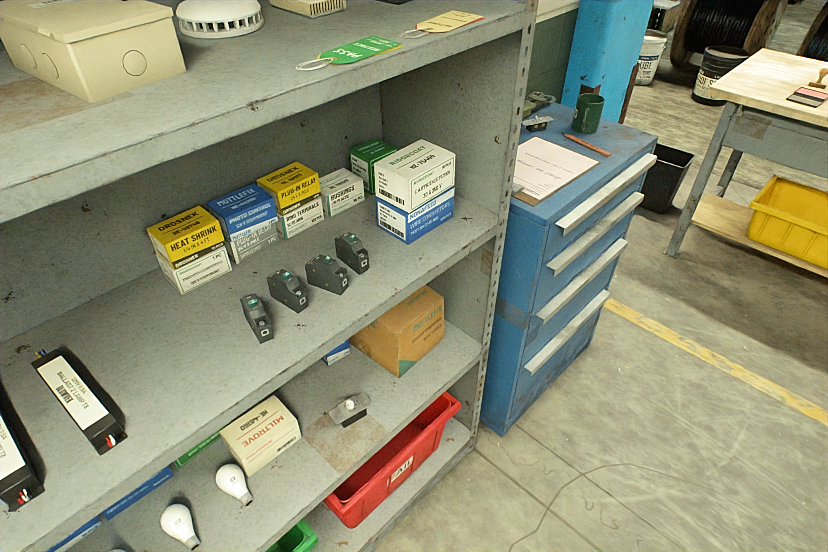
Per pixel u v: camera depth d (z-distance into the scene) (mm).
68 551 1091
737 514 1686
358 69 699
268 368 883
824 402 2009
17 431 793
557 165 1457
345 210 1241
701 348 2215
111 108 593
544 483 1767
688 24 4344
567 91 1996
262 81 654
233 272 1071
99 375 873
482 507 1705
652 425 1935
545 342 1738
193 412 817
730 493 1739
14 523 689
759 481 1770
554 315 1672
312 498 1175
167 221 1001
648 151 1593
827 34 3745
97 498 715
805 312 2376
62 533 699
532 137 1589
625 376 2106
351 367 1457
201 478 1212
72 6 639
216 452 1262
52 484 729
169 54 654
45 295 947
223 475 1159
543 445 1874
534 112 1733
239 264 1090
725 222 2567
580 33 1854
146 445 774
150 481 1171
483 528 1655
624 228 1791
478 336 1518
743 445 1872
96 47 585
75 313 983
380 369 1451
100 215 952
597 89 1937
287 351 911
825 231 2194
